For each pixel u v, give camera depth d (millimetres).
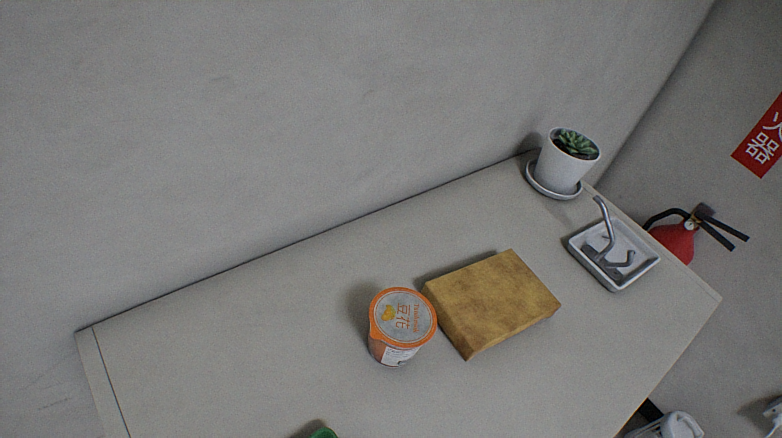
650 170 1108
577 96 735
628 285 581
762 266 943
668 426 1134
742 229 958
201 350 421
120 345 408
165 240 404
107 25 246
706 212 1017
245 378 410
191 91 315
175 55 287
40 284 346
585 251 603
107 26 246
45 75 242
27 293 343
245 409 390
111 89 276
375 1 355
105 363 393
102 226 348
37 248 321
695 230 951
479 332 455
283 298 477
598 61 687
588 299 552
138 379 390
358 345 454
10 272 319
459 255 566
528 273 524
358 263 528
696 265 1087
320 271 511
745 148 893
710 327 1105
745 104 861
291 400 404
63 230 326
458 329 455
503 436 413
